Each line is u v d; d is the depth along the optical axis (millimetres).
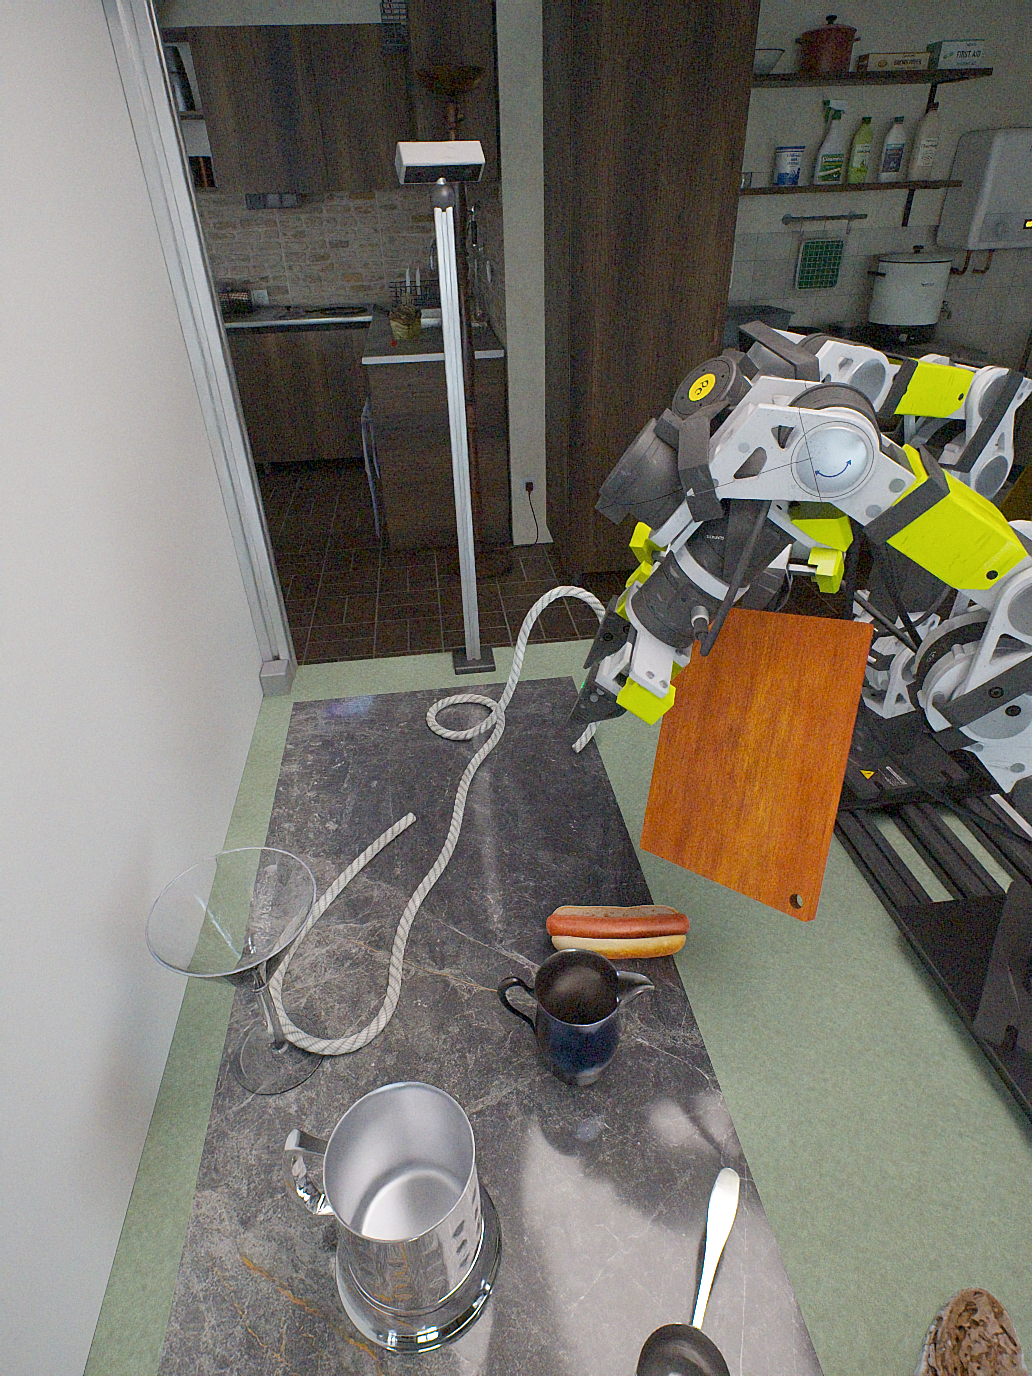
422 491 3665
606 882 782
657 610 524
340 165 4222
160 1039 627
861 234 3245
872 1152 560
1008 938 658
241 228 4611
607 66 2370
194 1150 576
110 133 707
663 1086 605
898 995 666
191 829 747
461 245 2892
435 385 3415
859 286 3355
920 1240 513
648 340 2813
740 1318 480
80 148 636
